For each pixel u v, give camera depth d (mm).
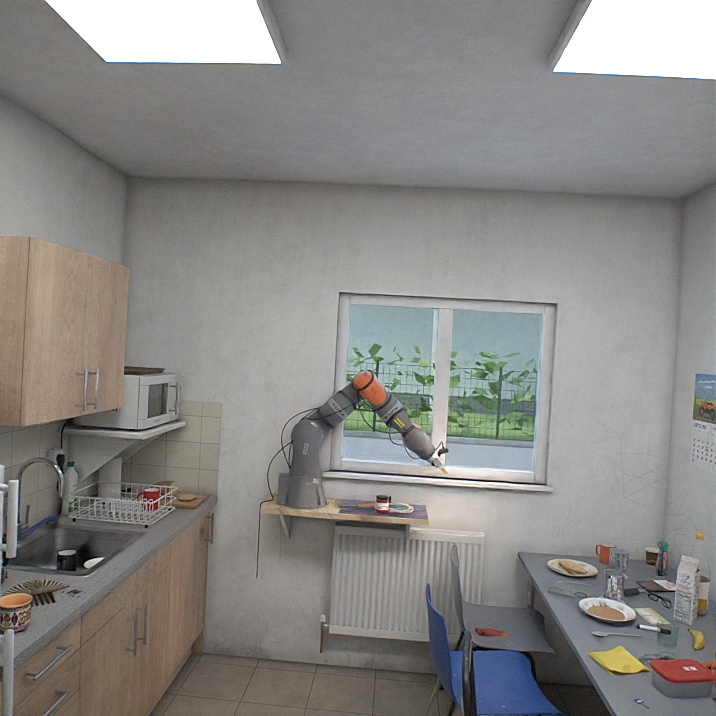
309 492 3058
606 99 2018
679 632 2268
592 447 3190
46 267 2089
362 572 3174
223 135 2597
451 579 3148
